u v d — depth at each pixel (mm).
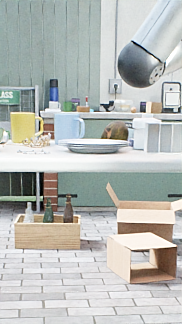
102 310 2461
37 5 4760
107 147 1512
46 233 3449
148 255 3365
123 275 2890
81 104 5009
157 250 3083
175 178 4701
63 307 2492
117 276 2950
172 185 4713
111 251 3023
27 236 3451
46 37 4830
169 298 2627
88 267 3096
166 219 3302
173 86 5050
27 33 4804
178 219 4440
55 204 4640
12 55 4839
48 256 3306
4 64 4847
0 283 2802
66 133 1781
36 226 3436
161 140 1546
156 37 1102
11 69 4867
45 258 3265
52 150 1605
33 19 4785
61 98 4977
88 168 1398
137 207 3690
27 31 4800
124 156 1460
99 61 4929
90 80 4962
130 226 3423
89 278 2911
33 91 4935
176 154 1524
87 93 4991
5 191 5126
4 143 1803
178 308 2498
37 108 4417
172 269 2933
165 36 1102
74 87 4962
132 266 3119
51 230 3445
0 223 4177
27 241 3459
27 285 2777
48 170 1390
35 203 5036
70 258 3273
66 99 4980
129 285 2806
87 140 1658
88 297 2618
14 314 2398
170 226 3409
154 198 4724
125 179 4655
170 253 2942
